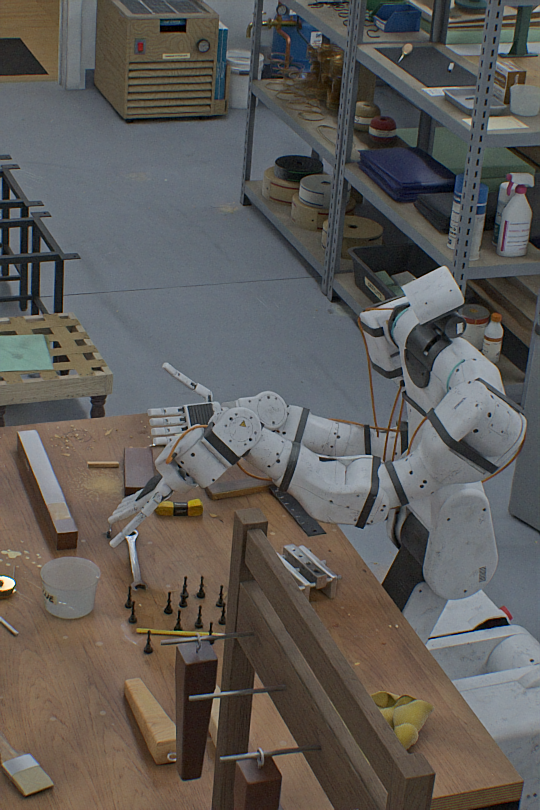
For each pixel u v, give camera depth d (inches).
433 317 129.99
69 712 115.62
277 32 331.57
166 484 129.06
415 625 143.19
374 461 130.63
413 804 72.76
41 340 212.87
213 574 131.94
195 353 235.00
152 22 312.04
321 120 262.07
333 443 143.41
